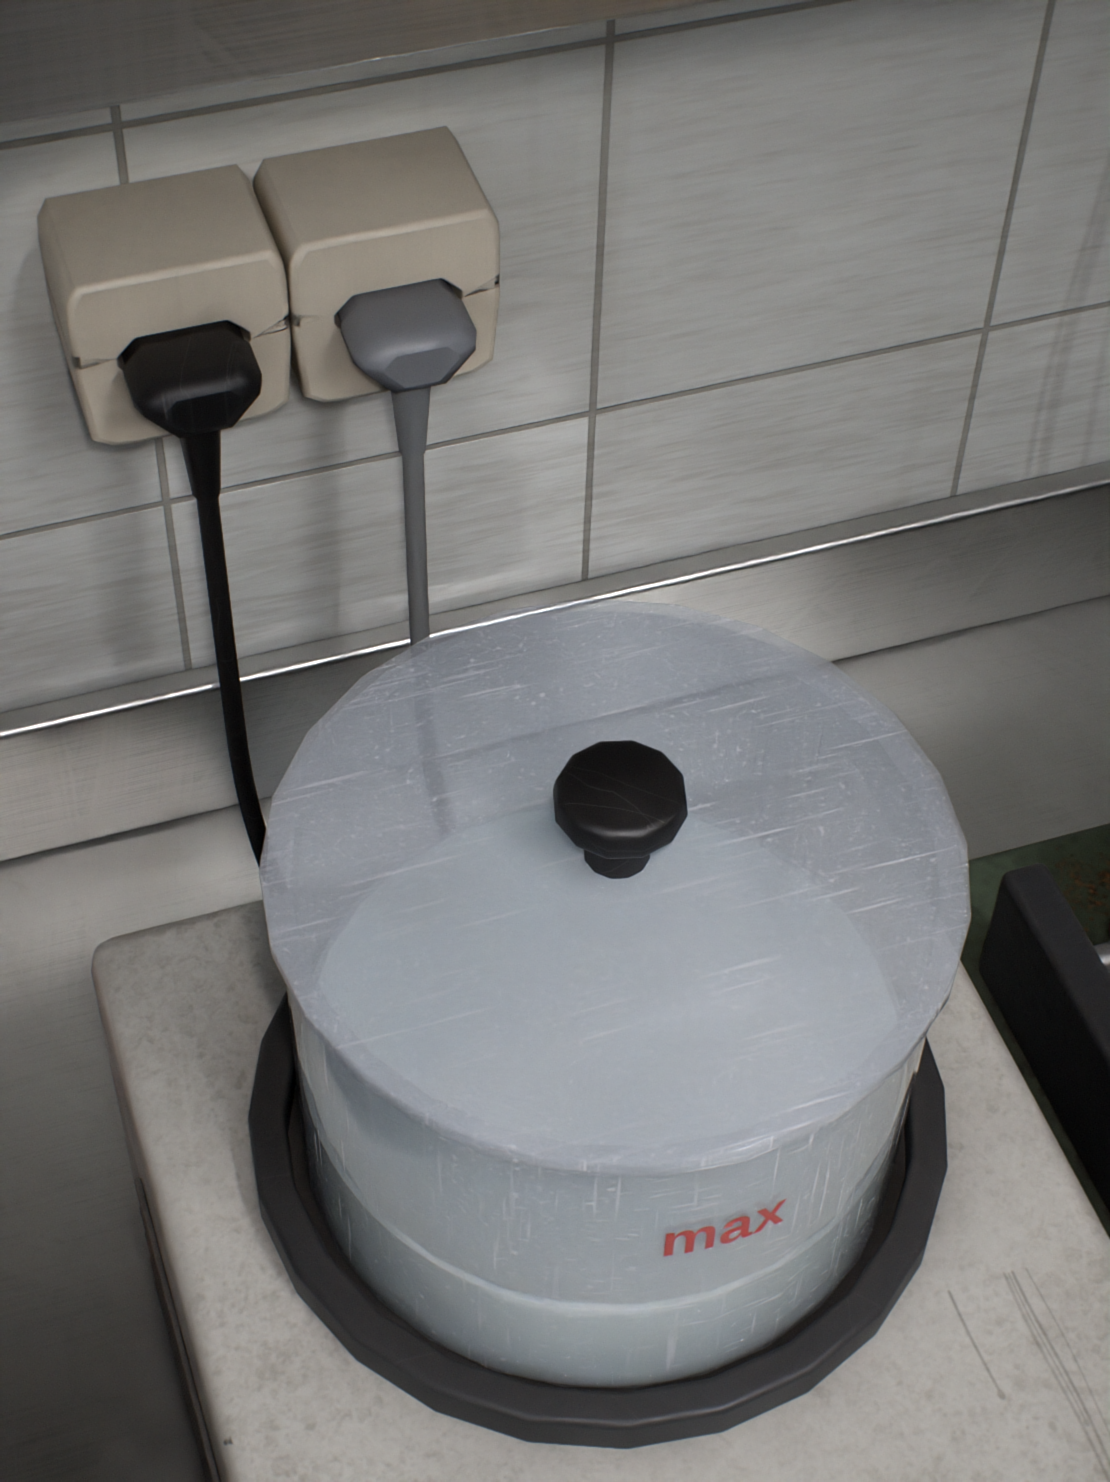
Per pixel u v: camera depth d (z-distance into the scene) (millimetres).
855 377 894
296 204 727
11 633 851
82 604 852
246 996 703
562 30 742
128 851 924
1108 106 837
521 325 823
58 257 712
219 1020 697
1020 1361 637
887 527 946
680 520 920
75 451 800
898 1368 635
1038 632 1008
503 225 789
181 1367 696
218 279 713
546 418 859
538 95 757
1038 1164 674
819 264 847
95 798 908
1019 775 959
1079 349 923
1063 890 861
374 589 894
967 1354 638
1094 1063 761
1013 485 962
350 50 446
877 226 843
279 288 723
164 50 434
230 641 802
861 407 907
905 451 933
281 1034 681
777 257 838
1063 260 885
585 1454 617
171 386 708
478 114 754
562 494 889
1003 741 970
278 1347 634
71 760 889
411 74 736
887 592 971
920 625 994
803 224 831
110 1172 836
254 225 720
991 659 998
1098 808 949
